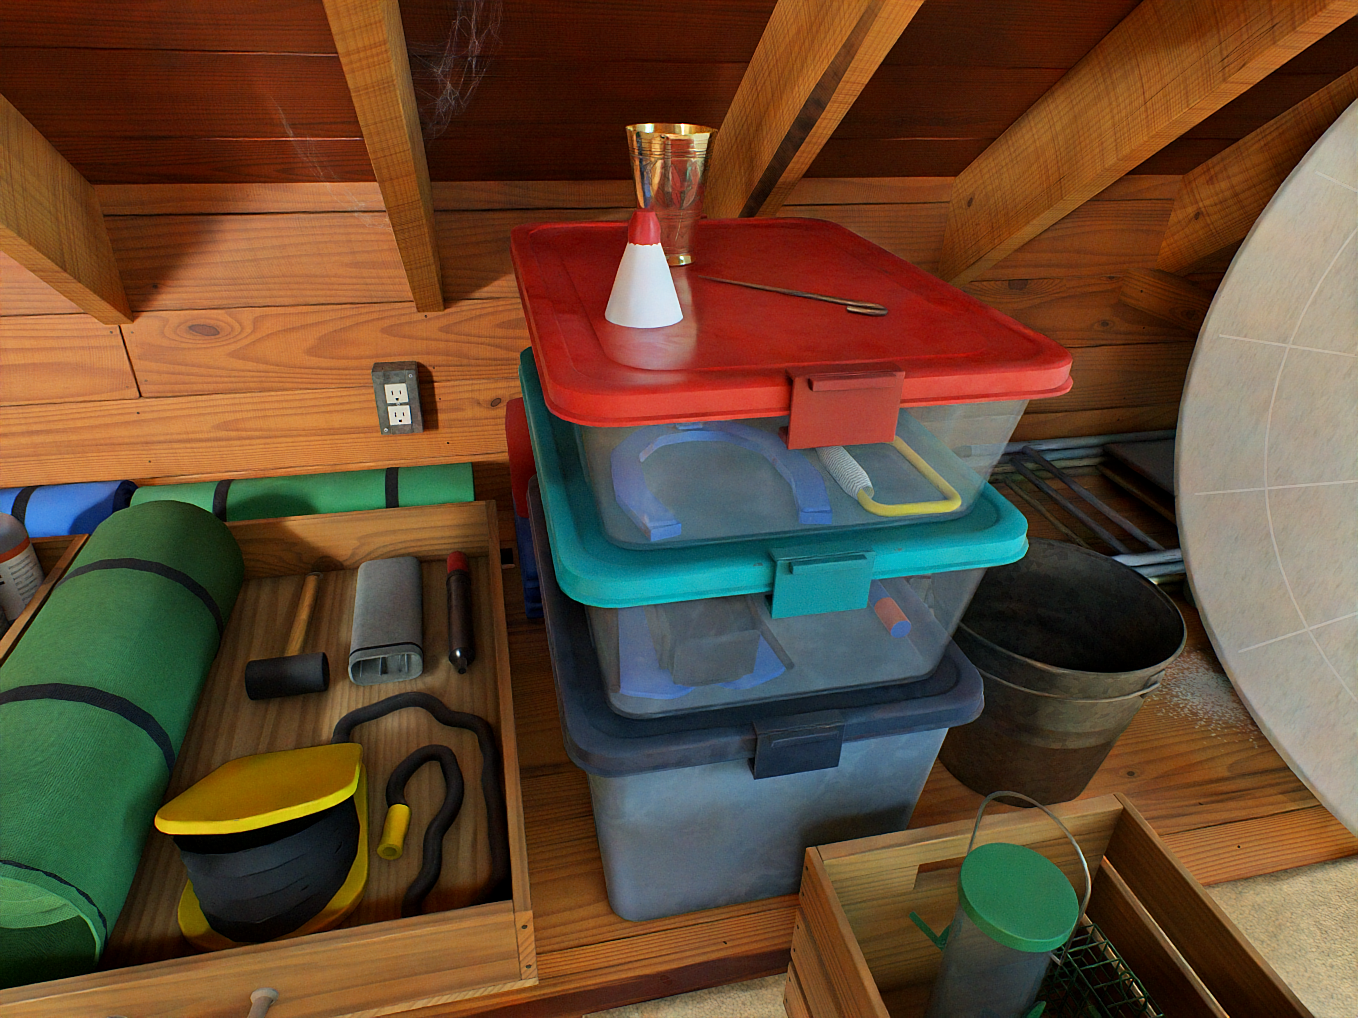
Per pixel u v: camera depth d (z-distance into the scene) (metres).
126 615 0.926
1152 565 1.392
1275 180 1.413
